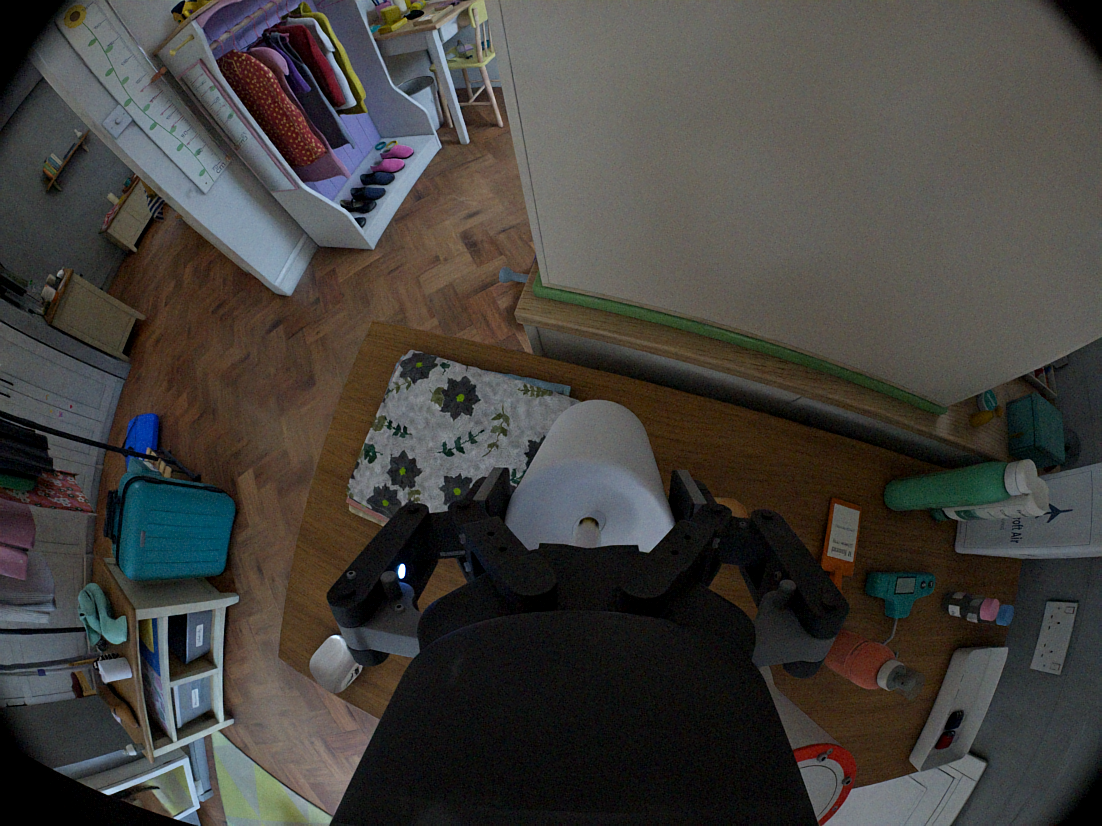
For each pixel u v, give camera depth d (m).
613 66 0.147
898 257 0.193
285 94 0.689
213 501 0.994
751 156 0.178
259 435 1.234
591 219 0.281
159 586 0.750
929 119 0.095
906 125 0.107
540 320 0.420
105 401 1.248
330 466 0.427
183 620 0.921
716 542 0.105
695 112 0.162
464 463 0.390
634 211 0.259
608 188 0.243
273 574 1.083
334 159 1.040
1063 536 0.153
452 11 0.960
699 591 0.086
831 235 0.208
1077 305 0.101
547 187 0.256
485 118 1.658
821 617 0.068
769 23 0.095
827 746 0.142
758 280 0.287
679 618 0.077
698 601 0.082
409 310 1.331
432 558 0.126
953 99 0.075
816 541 0.372
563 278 0.379
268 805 0.729
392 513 0.379
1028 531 0.213
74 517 0.953
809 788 0.132
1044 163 0.058
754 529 0.115
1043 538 0.185
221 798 0.683
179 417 1.292
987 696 0.230
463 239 1.408
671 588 0.079
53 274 1.028
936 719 0.249
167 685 0.589
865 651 0.248
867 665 0.233
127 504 0.629
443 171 1.543
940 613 0.320
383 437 0.402
